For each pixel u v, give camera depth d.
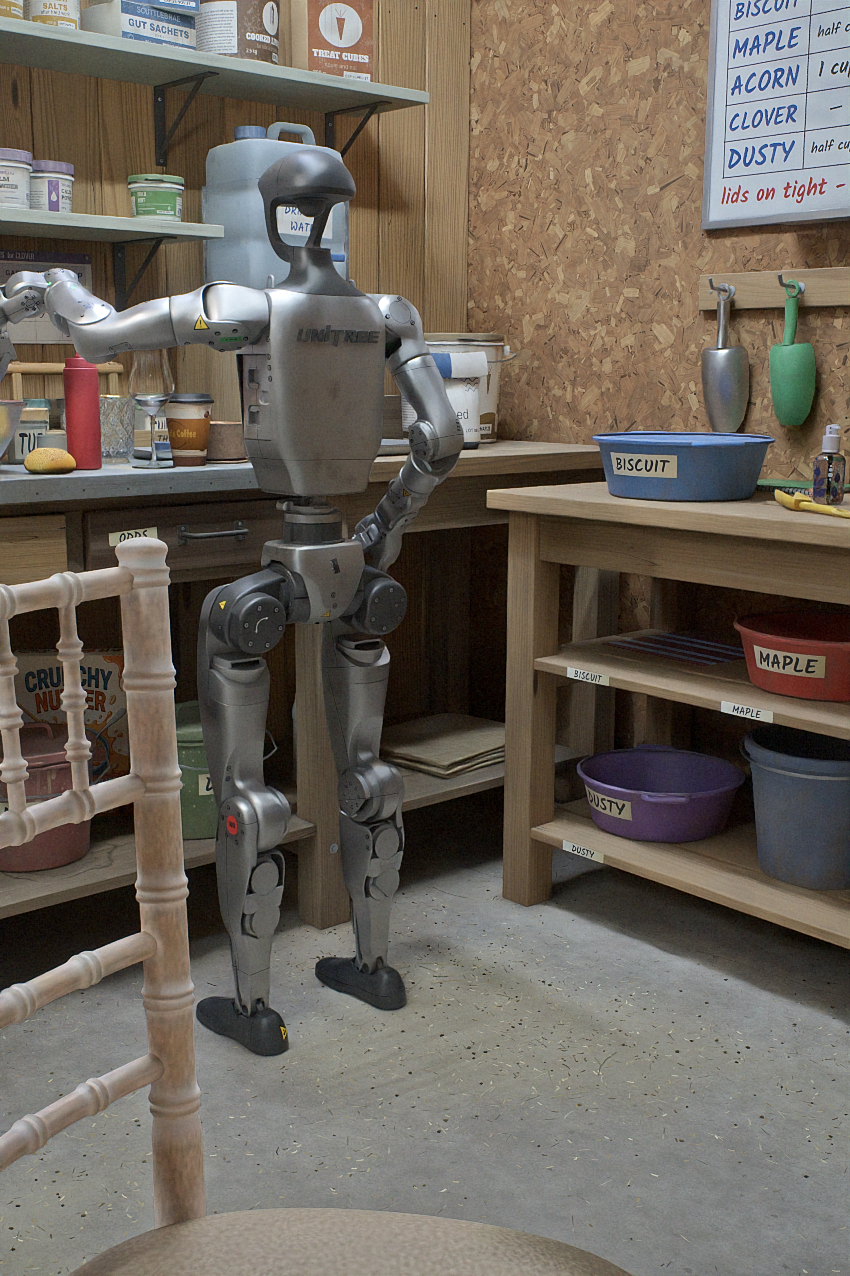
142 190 2.531
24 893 2.202
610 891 2.784
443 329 3.315
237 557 2.327
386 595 2.152
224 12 2.604
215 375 2.724
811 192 2.616
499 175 3.227
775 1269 1.617
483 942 2.533
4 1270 1.607
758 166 2.694
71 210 2.655
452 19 3.195
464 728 3.080
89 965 0.857
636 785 2.829
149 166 2.748
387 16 3.074
